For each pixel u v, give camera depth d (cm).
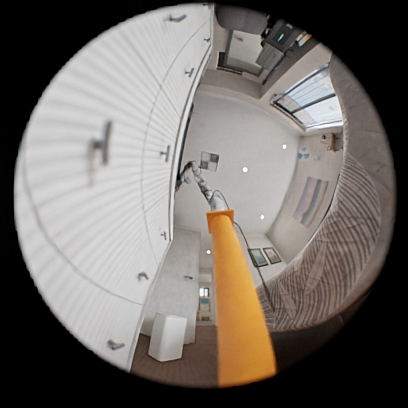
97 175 7.4
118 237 12.9
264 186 197.9
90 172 6.0
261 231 250.4
